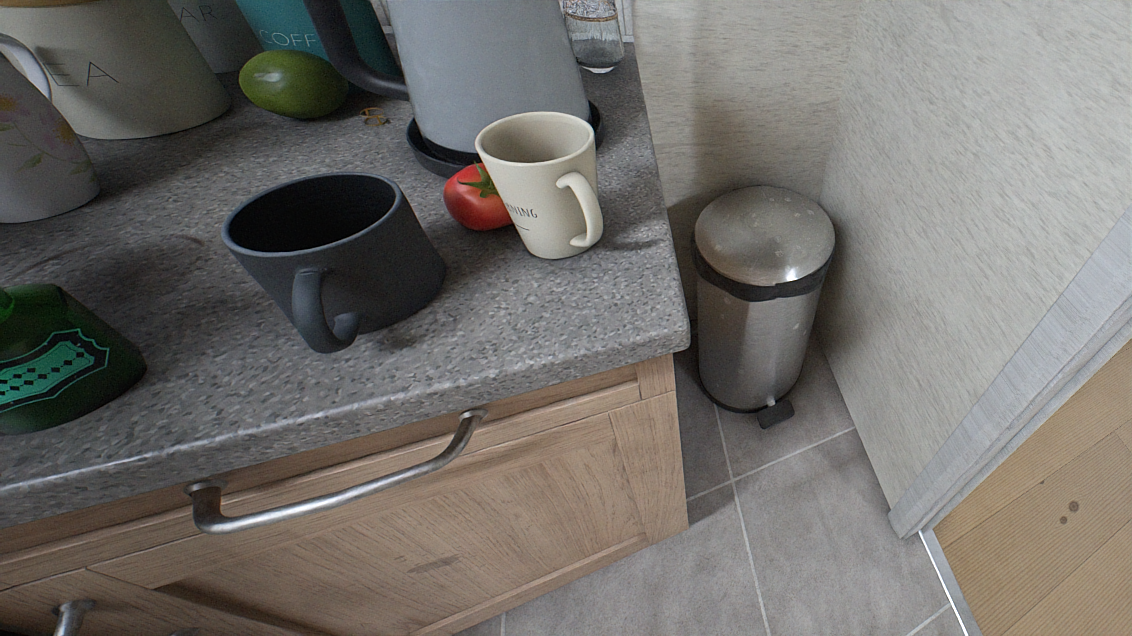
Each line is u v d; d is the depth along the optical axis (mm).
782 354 1057
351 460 363
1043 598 1029
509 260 392
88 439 231
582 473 552
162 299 294
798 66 972
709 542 955
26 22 309
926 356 874
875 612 934
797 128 1080
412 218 322
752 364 1037
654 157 552
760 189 1035
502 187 342
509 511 529
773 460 1114
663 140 933
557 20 442
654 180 518
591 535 682
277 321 305
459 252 385
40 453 221
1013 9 591
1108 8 479
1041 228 592
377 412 290
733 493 1037
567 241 394
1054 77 548
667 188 1013
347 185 319
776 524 1012
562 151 403
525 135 380
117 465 229
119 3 342
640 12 759
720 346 1009
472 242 396
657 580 885
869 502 1096
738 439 1130
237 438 254
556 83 457
